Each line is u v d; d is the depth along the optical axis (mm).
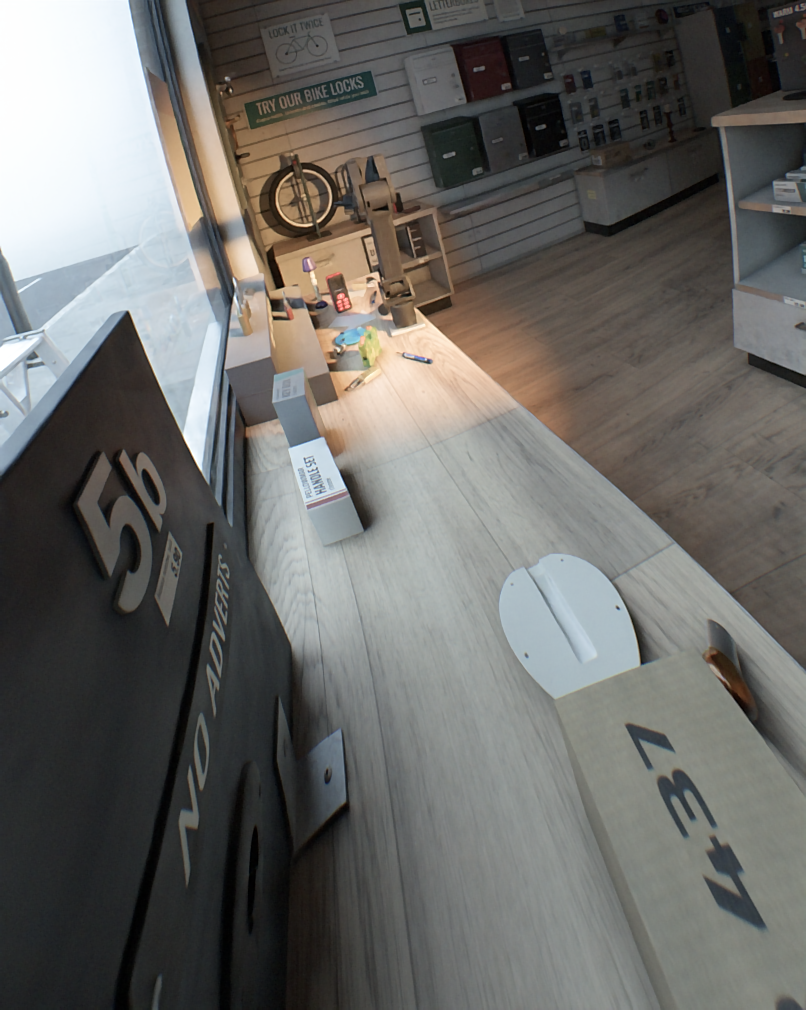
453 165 2973
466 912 275
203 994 203
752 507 932
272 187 2713
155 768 182
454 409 800
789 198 1147
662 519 965
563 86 3270
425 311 2801
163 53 1498
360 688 359
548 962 263
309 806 313
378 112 3004
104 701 161
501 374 1944
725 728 264
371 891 287
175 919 183
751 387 1260
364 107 2985
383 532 545
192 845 195
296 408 728
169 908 180
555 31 3240
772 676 321
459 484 604
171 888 181
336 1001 272
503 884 278
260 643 325
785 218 1364
